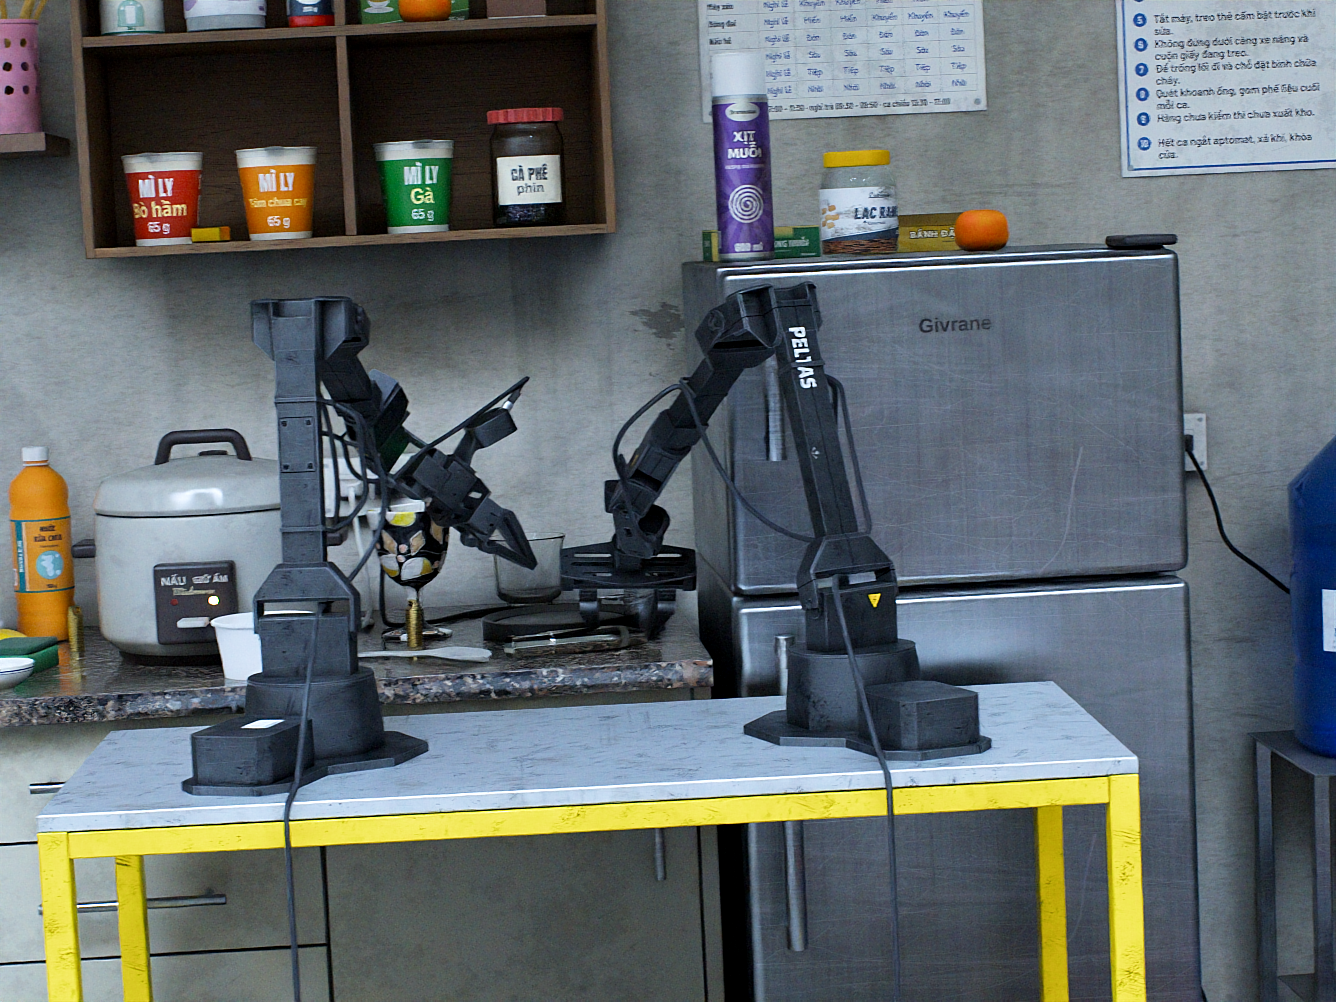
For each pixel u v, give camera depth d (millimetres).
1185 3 3860
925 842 3328
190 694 3243
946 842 3330
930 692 2845
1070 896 3345
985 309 3282
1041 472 3302
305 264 3810
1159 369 3302
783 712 3050
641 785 2746
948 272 3276
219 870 3302
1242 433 3916
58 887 2734
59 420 3804
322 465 2955
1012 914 3342
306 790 2793
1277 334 3908
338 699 2909
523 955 3335
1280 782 3959
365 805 2738
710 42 3820
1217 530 3924
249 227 3626
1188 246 3890
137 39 3518
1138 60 3862
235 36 3526
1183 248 3890
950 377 3286
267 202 3598
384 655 3391
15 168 3773
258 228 3610
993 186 3865
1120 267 3289
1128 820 2766
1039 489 3304
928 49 3841
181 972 3309
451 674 3262
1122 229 3882
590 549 3355
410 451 3840
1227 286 3898
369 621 3692
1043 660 3320
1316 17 3874
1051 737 2884
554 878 3330
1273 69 3875
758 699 3197
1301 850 3969
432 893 3321
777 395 3213
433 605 3859
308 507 2943
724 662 3481
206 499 3380
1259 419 3916
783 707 3137
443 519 3312
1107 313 3292
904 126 3850
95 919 3297
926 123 3852
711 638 3644
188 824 2734
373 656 3427
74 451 3809
